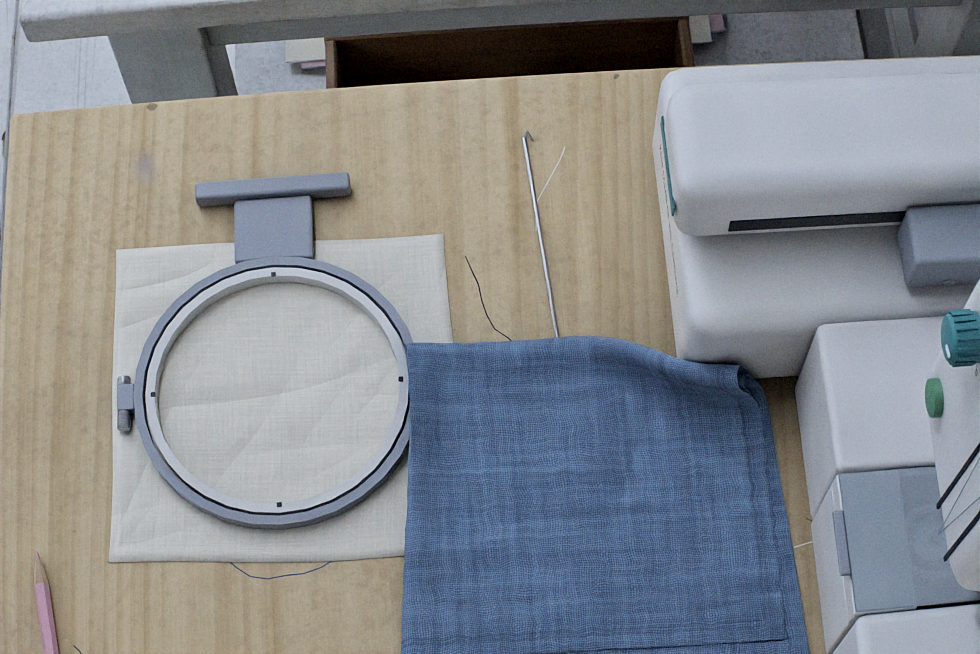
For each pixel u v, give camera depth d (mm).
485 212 955
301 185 948
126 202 959
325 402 914
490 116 977
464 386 910
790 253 855
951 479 703
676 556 878
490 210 955
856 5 1142
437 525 880
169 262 945
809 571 879
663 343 926
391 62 1551
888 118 819
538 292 937
